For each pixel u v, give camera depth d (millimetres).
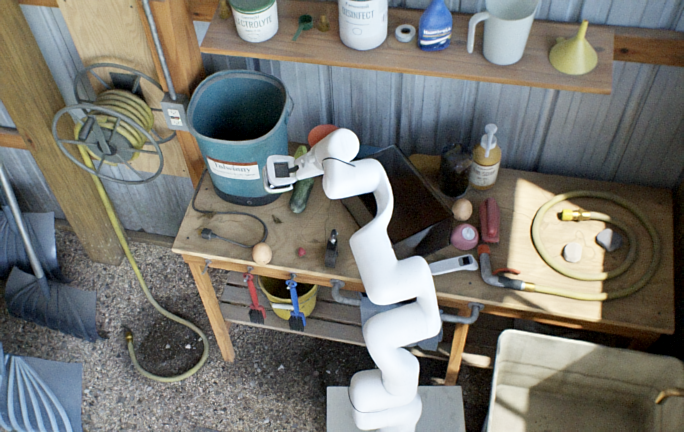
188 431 3009
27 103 2617
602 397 2314
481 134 2459
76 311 3105
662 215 2321
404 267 1647
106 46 2464
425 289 1652
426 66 1960
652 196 2362
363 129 2580
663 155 2341
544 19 2038
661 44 1974
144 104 2544
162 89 2497
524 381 2355
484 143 2292
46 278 3332
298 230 2419
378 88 2407
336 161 1709
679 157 2332
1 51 2425
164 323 3278
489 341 2762
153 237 3483
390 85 2390
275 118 2449
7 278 3363
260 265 2374
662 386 2168
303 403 3025
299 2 2142
